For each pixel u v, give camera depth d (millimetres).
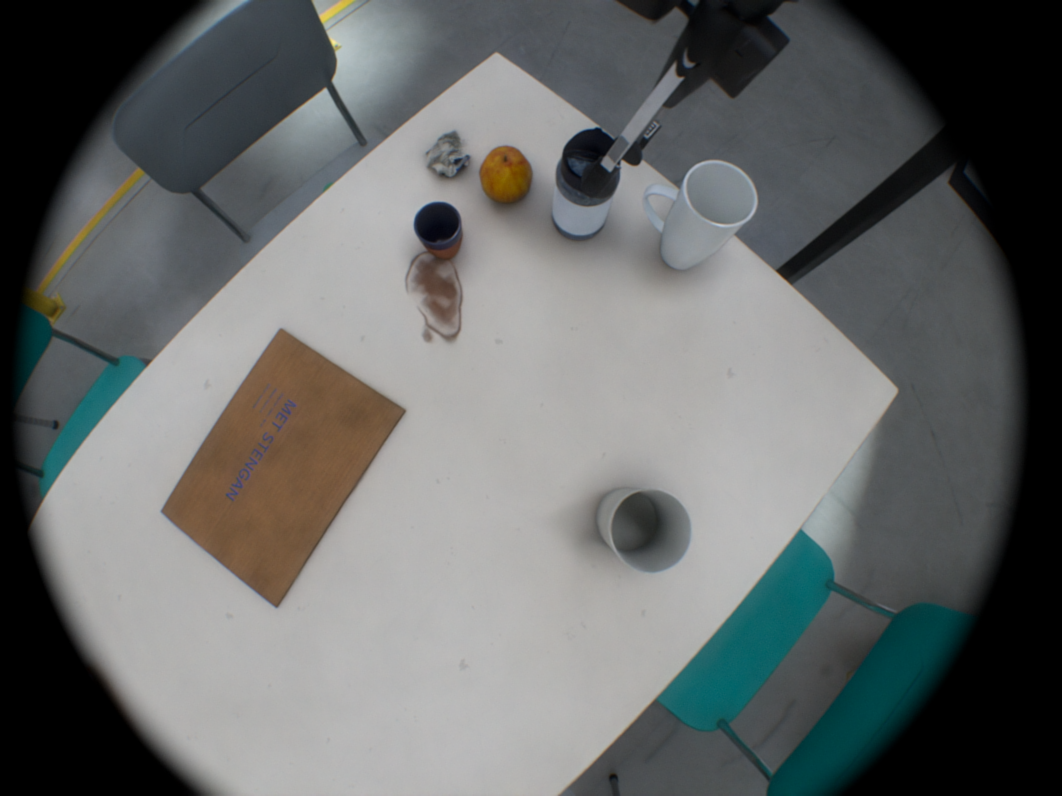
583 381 573
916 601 1209
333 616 526
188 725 500
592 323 585
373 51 1536
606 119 1476
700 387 571
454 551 539
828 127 1480
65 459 845
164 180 701
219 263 1397
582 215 539
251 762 493
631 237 605
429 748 500
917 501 1260
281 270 600
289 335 580
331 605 529
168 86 591
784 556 811
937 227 1416
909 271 1386
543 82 1503
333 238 607
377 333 584
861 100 1507
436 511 547
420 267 599
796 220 1413
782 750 1145
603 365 576
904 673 545
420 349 580
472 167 624
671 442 559
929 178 535
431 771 495
